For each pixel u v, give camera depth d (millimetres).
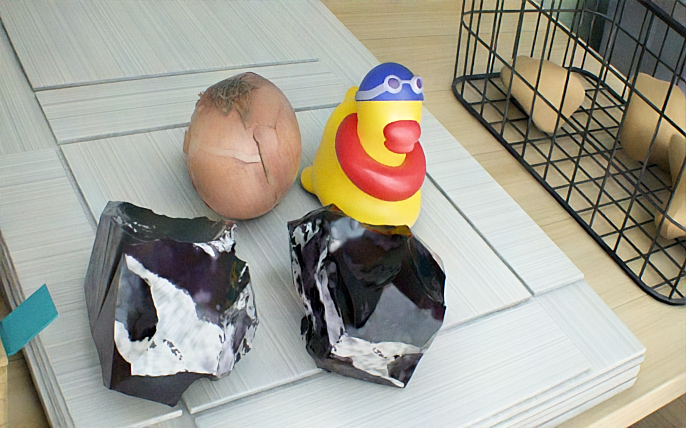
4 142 572
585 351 571
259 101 537
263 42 768
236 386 466
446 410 494
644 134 819
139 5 761
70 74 649
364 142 585
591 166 836
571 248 717
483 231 638
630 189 823
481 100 875
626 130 837
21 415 452
